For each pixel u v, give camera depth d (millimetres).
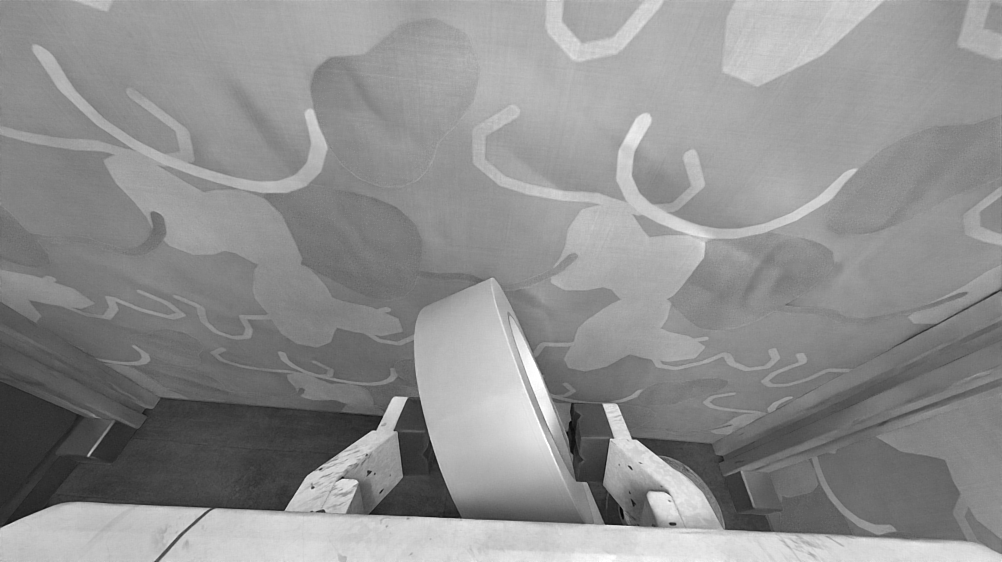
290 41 137
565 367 330
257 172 183
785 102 144
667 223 195
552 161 170
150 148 176
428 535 65
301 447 428
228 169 183
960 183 167
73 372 359
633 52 133
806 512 373
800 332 267
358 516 69
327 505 78
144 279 260
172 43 139
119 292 274
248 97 154
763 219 189
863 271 215
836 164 163
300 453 424
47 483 1052
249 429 436
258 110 158
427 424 96
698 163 166
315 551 62
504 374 96
